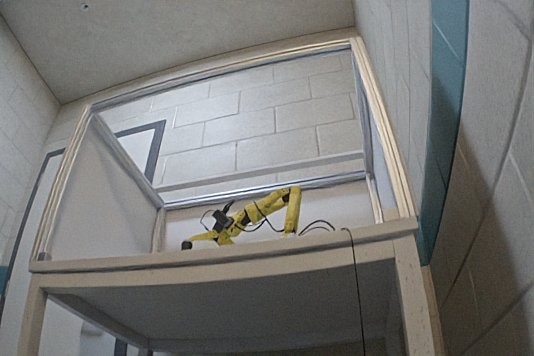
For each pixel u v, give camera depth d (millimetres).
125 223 1322
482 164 641
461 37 607
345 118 1868
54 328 1522
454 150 825
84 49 2420
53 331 1512
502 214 566
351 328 1075
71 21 2220
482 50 526
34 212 2072
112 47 2435
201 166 1921
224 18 2318
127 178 1389
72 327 1506
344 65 2124
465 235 811
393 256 614
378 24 1490
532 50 366
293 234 744
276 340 1112
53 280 765
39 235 855
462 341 862
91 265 752
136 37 2389
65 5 2112
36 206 2101
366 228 650
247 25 2365
